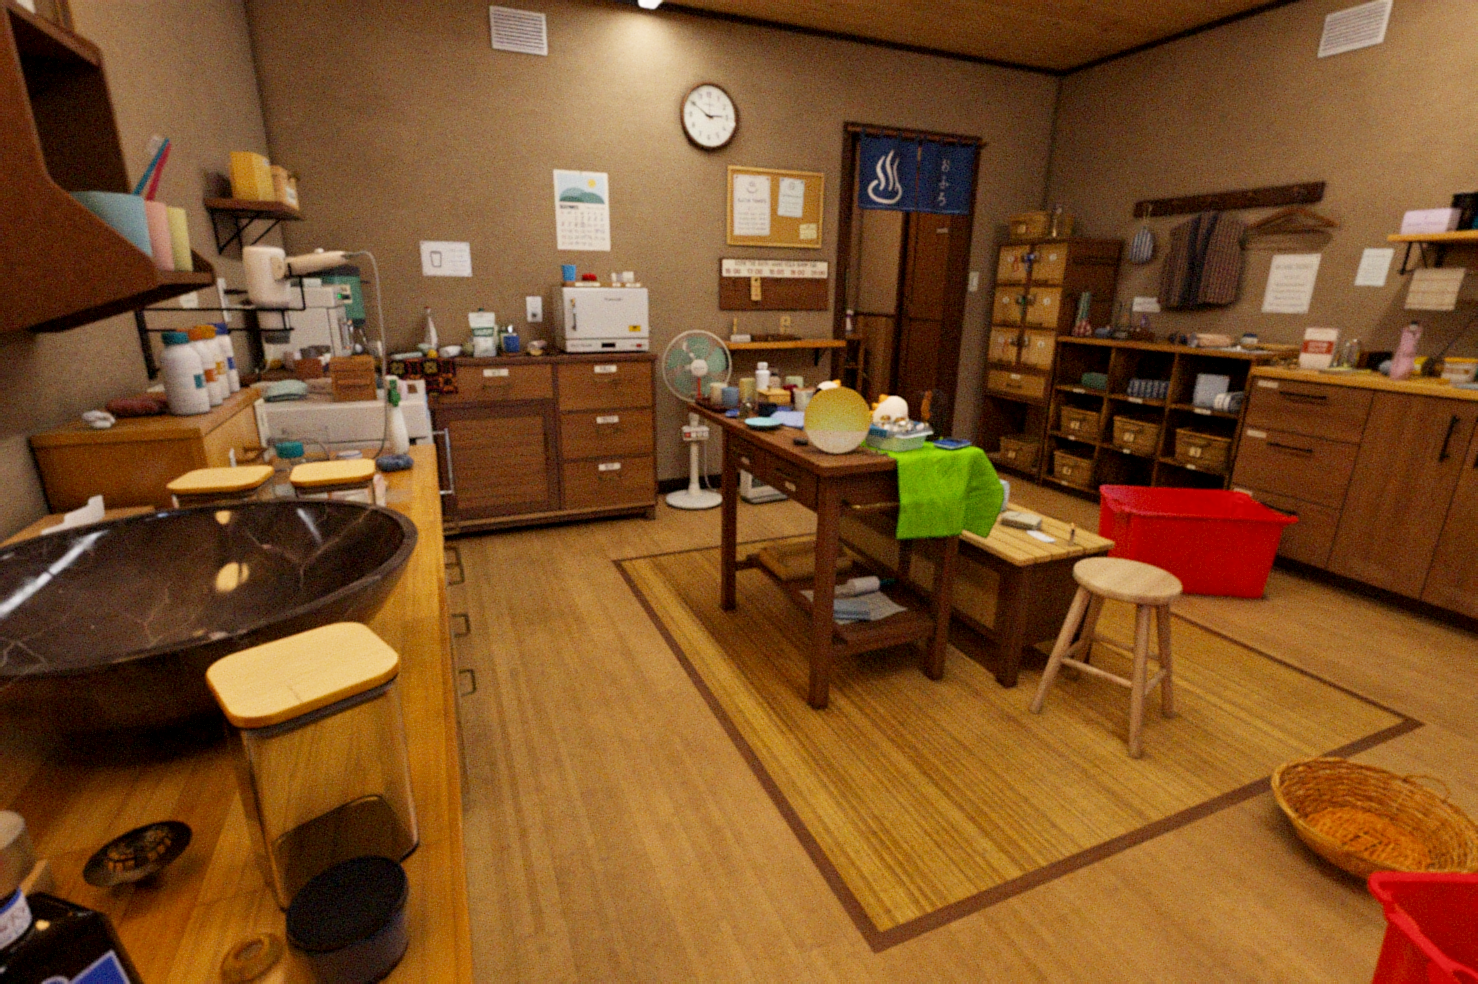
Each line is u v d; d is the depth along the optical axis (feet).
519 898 4.526
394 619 2.851
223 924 1.497
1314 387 9.298
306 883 1.422
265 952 1.404
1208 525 8.863
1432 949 3.075
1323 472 9.302
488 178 10.719
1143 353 12.544
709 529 11.377
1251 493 10.159
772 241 12.747
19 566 2.321
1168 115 12.310
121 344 4.372
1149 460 13.235
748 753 5.954
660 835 5.058
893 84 12.880
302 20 9.362
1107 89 13.324
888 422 6.491
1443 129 9.064
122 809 1.816
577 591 9.030
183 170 5.933
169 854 1.574
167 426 3.507
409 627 2.787
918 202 13.548
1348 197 10.058
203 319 6.027
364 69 9.763
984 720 6.458
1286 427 9.653
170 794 1.871
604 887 4.617
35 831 1.740
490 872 4.722
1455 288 8.501
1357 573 9.066
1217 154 11.629
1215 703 6.778
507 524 10.891
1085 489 13.105
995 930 4.347
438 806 1.841
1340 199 10.148
